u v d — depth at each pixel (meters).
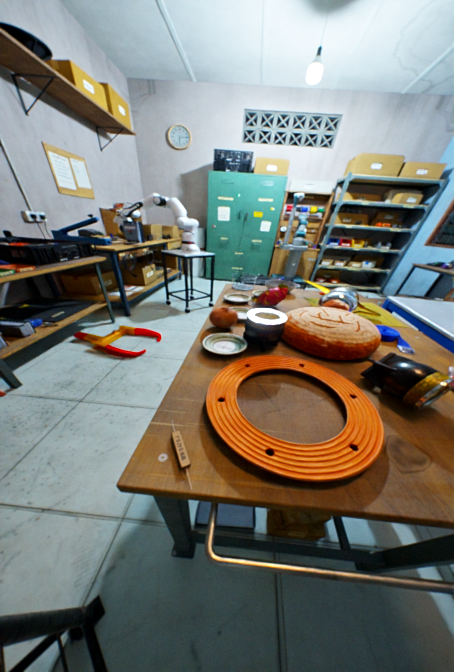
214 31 1.972
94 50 2.198
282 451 0.253
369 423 0.299
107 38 2.137
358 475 0.250
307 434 0.296
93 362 1.492
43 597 0.570
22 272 1.120
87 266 2.565
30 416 1.068
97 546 0.665
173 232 3.106
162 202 1.947
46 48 1.449
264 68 2.377
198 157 3.158
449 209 2.732
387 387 0.355
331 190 3.118
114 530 0.702
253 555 0.670
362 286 3.787
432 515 0.219
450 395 0.390
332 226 3.186
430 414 0.345
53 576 0.604
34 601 0.563
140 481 0.229
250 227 3.272
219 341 0.499
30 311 1.615
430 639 0.551
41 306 1.714
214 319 0.539
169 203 1.967
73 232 2.292
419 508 0.224
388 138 2.878
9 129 1.591
